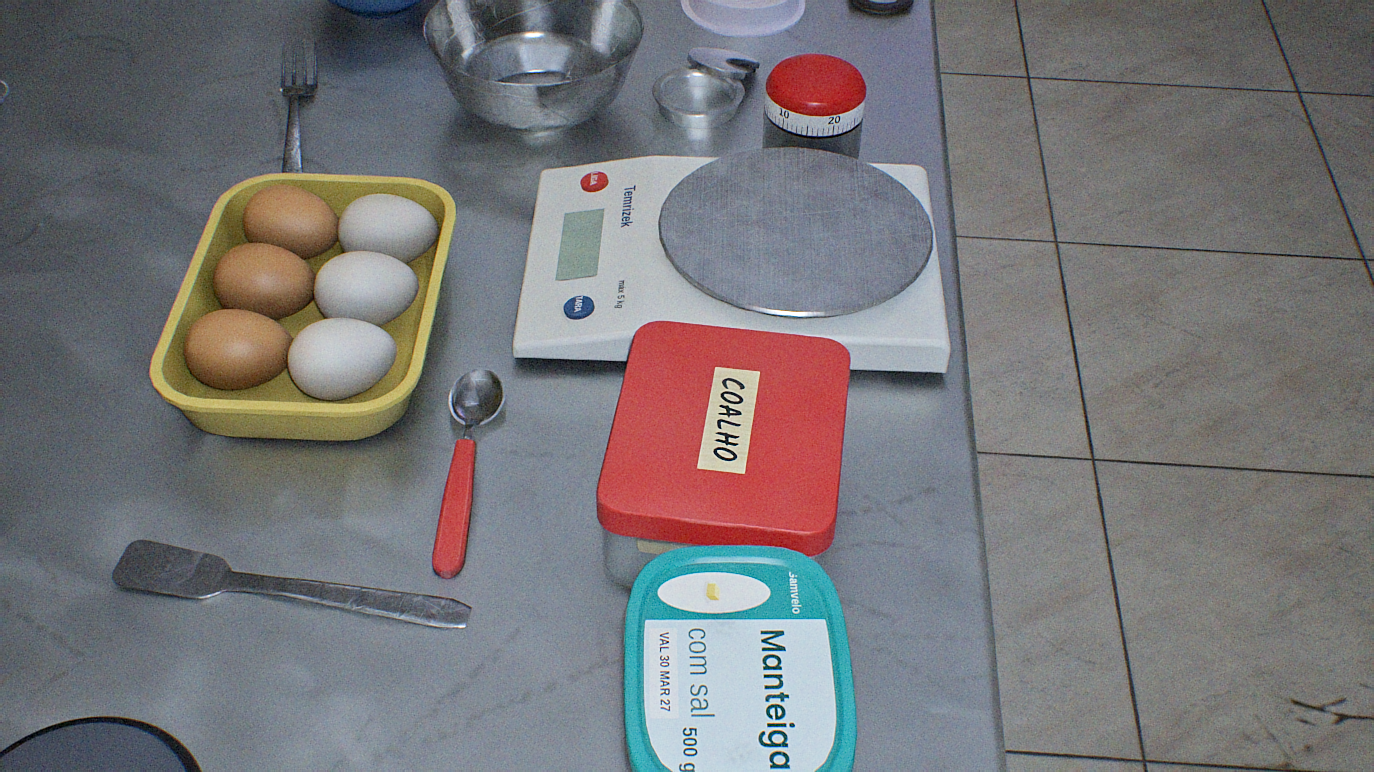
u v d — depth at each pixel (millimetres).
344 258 864
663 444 747
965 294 2271
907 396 859
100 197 973
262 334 826
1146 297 2274
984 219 2401
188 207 968
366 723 699
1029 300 2264
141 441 822
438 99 1059
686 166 958
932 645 737
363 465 813
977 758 692
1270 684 1783
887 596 757
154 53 1094
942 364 856
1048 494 1989
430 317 845
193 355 822
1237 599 1872
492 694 712
